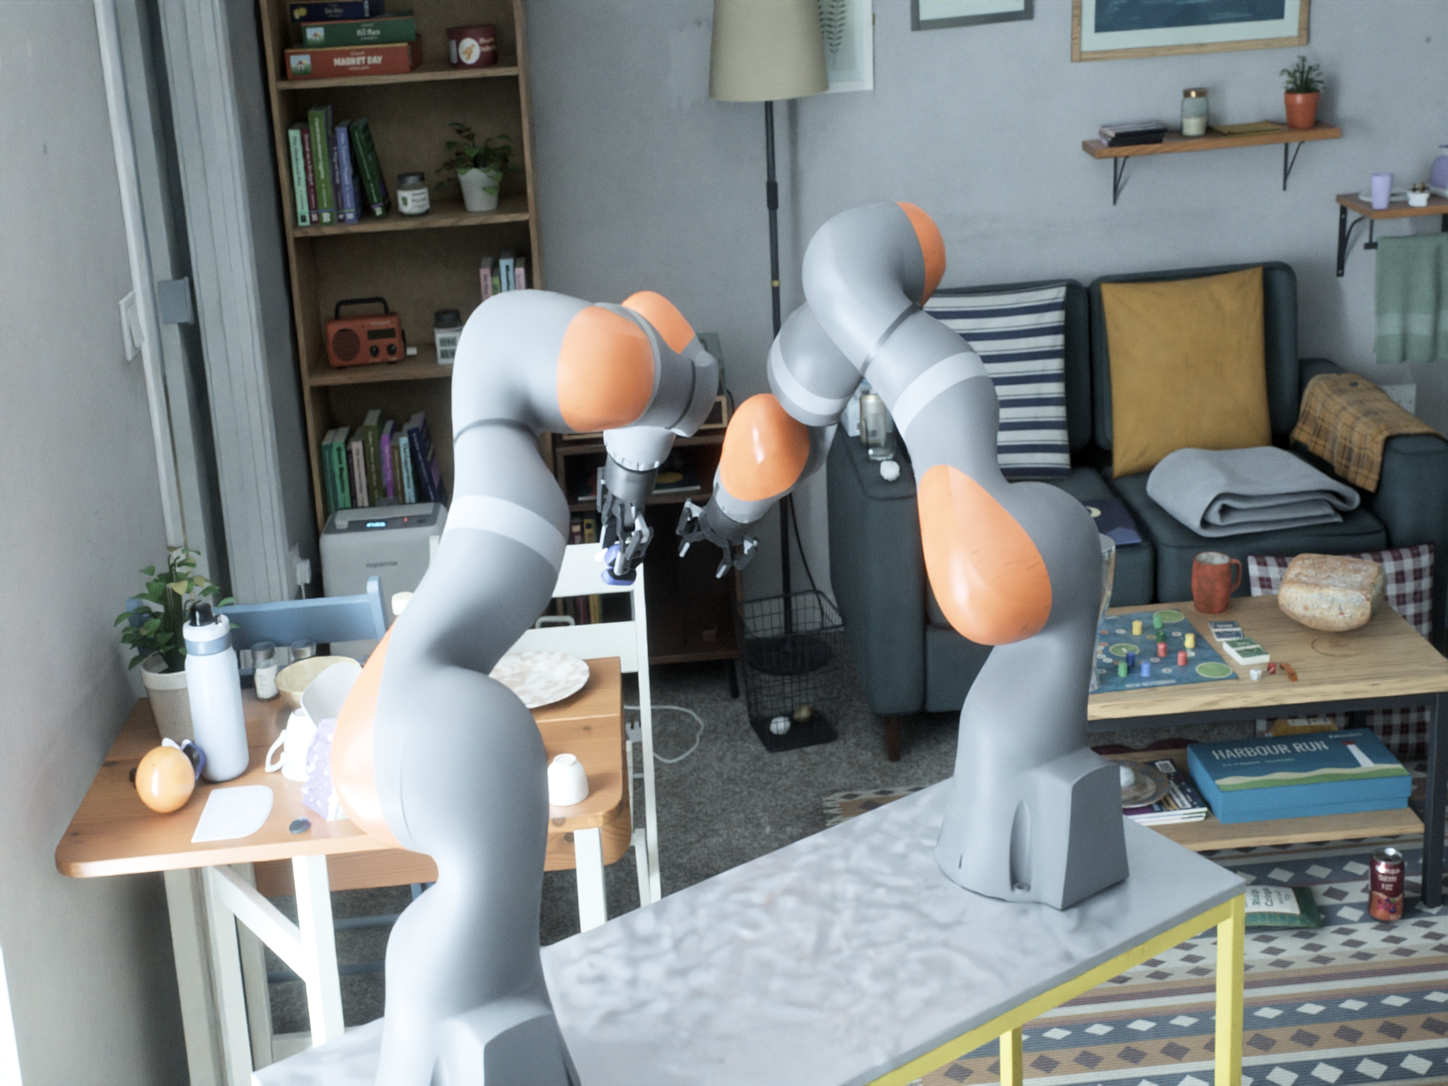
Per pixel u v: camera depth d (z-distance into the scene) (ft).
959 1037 7.286
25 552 8.575
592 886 9.944
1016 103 16.188
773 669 14.836
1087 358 16.002
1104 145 15.976
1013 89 16.155
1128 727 11.992
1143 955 7.824
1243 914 8.148
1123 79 16.197
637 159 16.093
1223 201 16.533
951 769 14.654
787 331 8.848
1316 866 13.016
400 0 15.548
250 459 14.004
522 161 15.954
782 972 7.644
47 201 9.215
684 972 7.686
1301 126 16.044
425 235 16.064
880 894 8.154
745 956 7.768
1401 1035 11.232
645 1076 7.061
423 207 15.308
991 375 15.517
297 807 8.781
